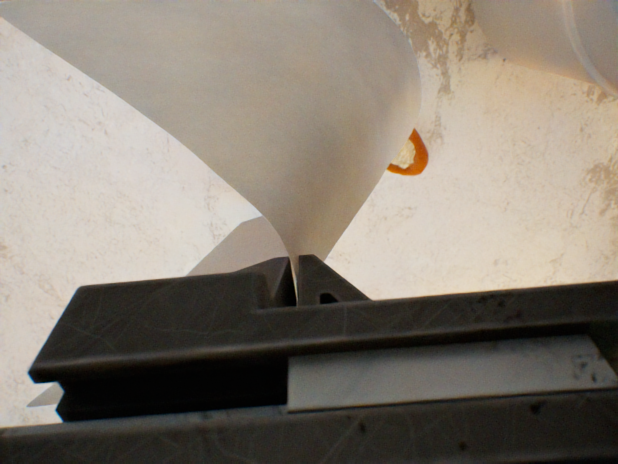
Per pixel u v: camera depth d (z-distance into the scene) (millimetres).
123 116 335
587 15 181
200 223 376
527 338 59
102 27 169
